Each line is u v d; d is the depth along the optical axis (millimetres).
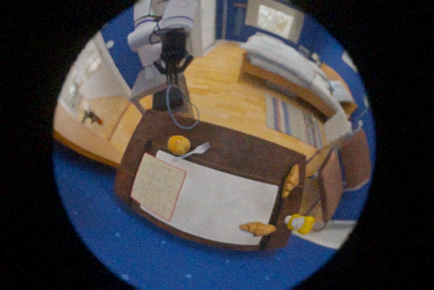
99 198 220
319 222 542
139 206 316
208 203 335
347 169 341
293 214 302
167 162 385
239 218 313
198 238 284
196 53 1548
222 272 148
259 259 220
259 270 141
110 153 615
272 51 661
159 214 309
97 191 247
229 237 284
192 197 342
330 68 638
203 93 1186
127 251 97
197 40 1237
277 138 985
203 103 1125
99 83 926
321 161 881
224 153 404
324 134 1036
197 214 319
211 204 334
